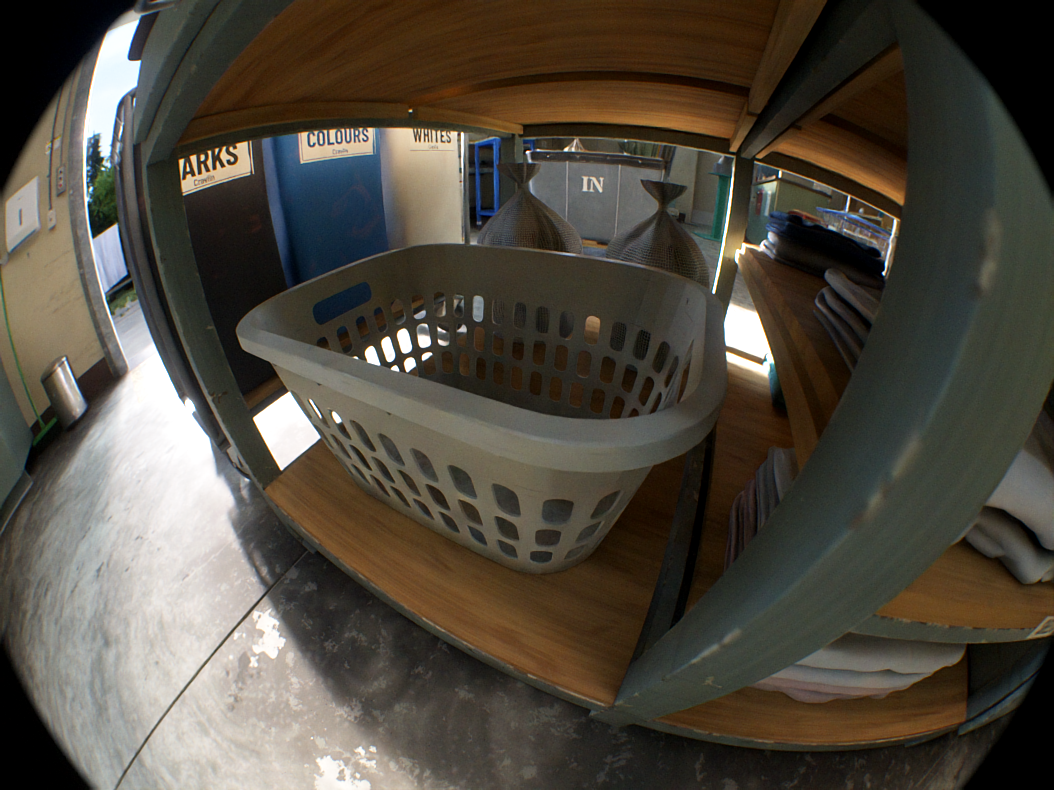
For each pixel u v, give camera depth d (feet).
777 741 0.622
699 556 1.239
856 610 0.229
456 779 0.879
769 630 0.309
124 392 3.199
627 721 0.919
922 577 0.198
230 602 1.351
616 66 0.850
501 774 0.912
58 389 1.972
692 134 1.898
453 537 1.252
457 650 1.367
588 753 0.983
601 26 0.535
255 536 1.735
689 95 1.027
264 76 0.502
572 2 0.416
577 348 1.626
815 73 0.299
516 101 1.518
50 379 1.756
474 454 0.722
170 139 0.409
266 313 1.103
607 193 5.728
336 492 1.471
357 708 1.080
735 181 1.877
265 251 1.592
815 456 0.306
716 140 1.785
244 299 1.581
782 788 0.624
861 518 0.188
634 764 0.919
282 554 1.669
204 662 1.018
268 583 1.505
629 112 1.598
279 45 0.366
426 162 2.450
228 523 1.774
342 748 0.907
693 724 0.726
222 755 0.644
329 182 1.789
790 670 0.577
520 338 2.592
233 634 1.209
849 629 0.247
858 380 0.238
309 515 1.354
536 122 2.211
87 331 2.787
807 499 0.296
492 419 0.537
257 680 1.055
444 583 1.162
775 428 1.850
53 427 2.043
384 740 0.982
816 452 0.306
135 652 0.826
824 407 0.545
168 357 1.594
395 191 2.392
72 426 2.372
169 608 1.175
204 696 0.862
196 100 0.306
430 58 0.765
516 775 0.910
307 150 1.519
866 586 0.210
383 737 0.992
